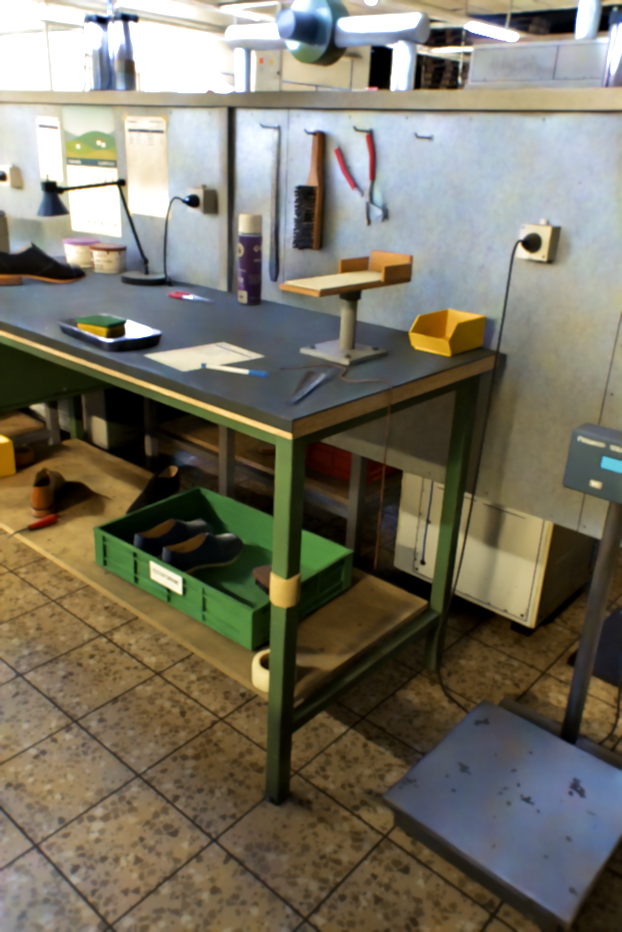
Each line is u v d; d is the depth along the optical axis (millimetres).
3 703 1928
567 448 1799
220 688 2013
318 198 2055
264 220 2237
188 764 1766
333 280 1609
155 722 1887
